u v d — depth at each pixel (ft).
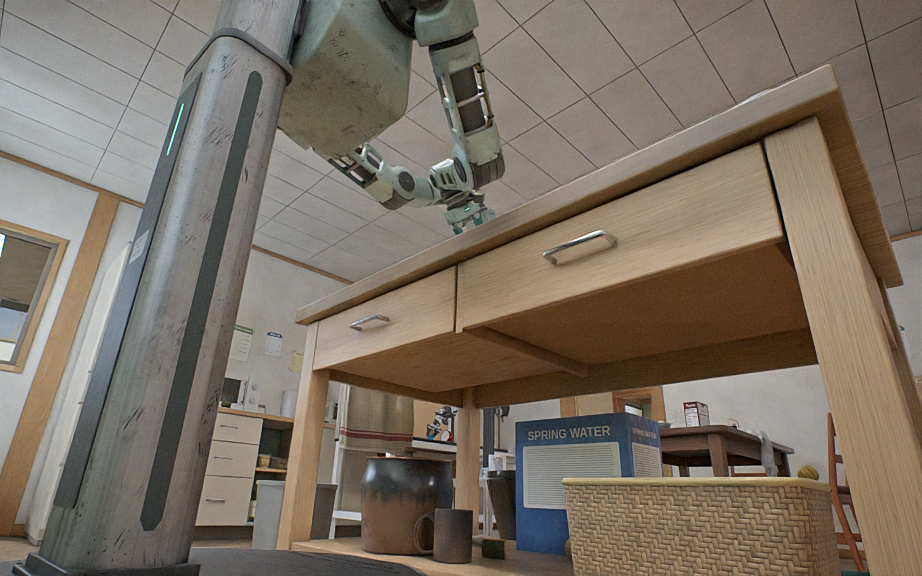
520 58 8.682
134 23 8.261
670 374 4.402
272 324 15.597
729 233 2.152
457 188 3.698
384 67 2.637
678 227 2.336
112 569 1.406
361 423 5.289
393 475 3.617
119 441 1.514
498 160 3.143
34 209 11.855
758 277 2.454
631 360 4.711
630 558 2.253
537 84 9.218
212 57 2.120
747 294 2.655
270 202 13.362
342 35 2.447
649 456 3.990
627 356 3.858
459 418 5.981
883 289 3.386
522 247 3.045
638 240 2.473
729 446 9.093
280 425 13.940
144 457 1.535
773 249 2.182
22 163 11.858
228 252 1.903
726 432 8.580
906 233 13.526
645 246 2.435
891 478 1.557
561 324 3.218
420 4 2.606
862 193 2.531
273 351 15.396
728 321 3.052
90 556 1.396
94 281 12.398
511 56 8.650
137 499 1.496
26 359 11.081
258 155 2.106
